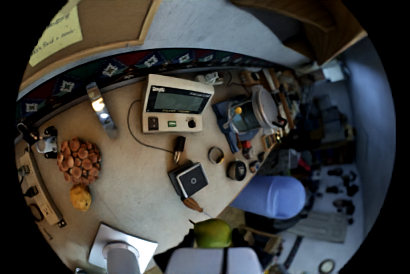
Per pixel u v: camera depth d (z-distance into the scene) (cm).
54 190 13.9
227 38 31.1
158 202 32.5
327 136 232.5
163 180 34.9
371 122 70.1
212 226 16.5
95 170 18.4
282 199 91.6
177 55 31.3
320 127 223.1
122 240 21.8
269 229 144.0
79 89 18.6
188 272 6.9
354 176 132.1
